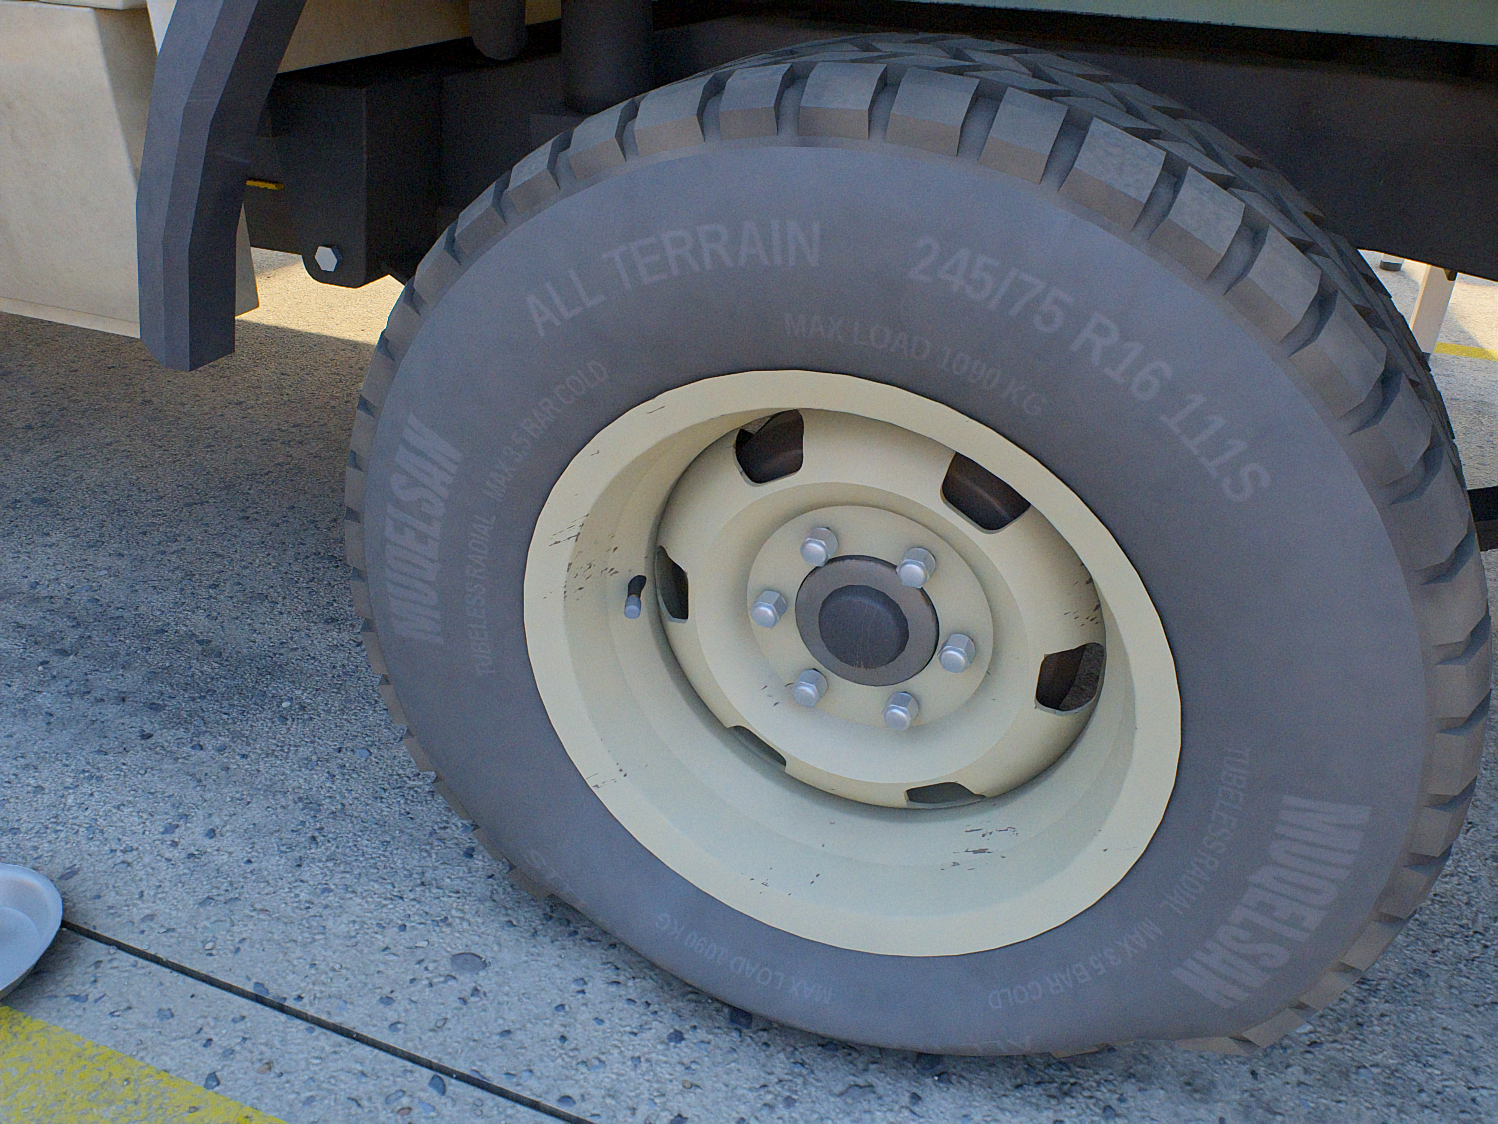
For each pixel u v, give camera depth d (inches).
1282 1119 35.83
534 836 38.30
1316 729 27.29
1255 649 27.03
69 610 57.12
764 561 36.20
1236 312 24.34
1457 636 25.73
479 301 30.32
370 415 33.77
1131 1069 37.15
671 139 26.97
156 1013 37.49
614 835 37.97
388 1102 35.12
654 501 35.63
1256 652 27.05
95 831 44.33
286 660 54.28
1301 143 38.85
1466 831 47.41
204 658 54.15
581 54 40.39
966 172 24.89
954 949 35.34
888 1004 35.54
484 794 38.40
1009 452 27.78
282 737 49.51
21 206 35.68
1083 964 32.94
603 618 36.88
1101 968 32.67
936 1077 36.56
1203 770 29.37
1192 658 28.21
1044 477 27.73
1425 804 27.75
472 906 41.88
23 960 38.86
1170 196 24.58
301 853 43.78
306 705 51.45
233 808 45.70
